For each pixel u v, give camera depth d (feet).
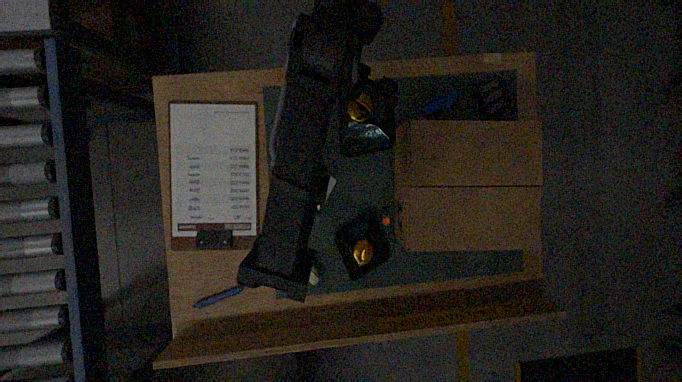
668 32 5.846
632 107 5.846
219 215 2.620
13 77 4.159
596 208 5.862
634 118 5.856
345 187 2.689
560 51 5.714
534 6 5.653
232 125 2.603
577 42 5.731
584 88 5.769
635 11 5.788
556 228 5.821
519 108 2.783
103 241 5.273
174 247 2.607
